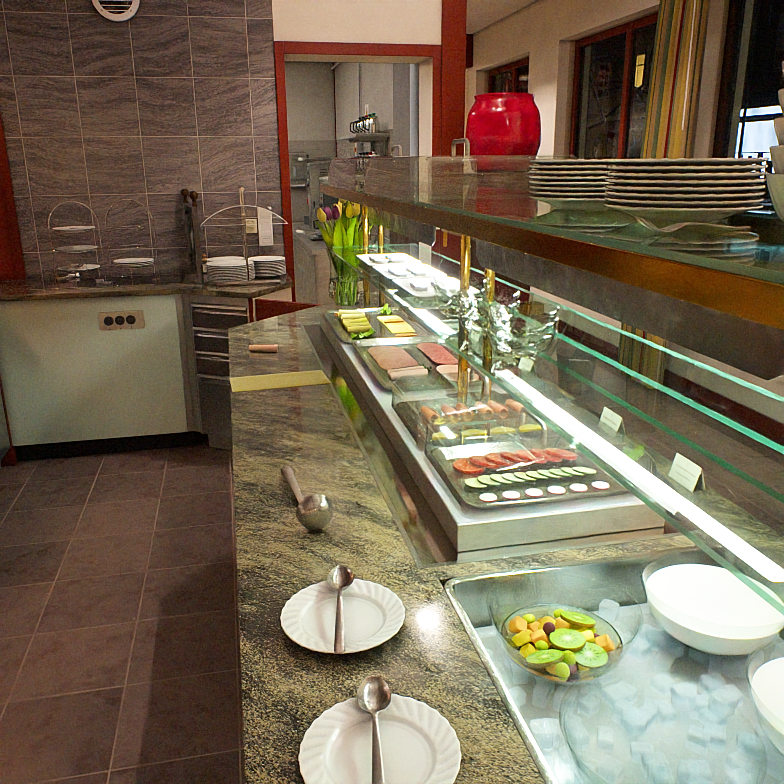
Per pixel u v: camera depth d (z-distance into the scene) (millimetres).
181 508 3336
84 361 3779
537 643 1006
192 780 1861
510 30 7294
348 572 1077
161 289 3709
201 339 3793
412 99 4798
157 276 4110
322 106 8215
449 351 2226
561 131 6514
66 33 3798
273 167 4209
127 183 4067
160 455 3946
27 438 3828
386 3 4088
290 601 1021
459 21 4179
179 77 3971
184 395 3942
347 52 4104
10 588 2716
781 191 664
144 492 3503
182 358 3888
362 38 4113
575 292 1128
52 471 3752
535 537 1208
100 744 1980
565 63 6349
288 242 4334
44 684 2211
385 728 807
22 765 1911
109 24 3828
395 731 803
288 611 1003
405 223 2168
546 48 6534
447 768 742
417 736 794
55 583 2746
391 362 2089
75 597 2656
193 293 3705
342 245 2969
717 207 858
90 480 3641
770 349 725
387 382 1920
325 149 8355
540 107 6746
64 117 3907
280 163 4198
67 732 2022
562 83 6393
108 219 4099
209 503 3383
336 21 4059
